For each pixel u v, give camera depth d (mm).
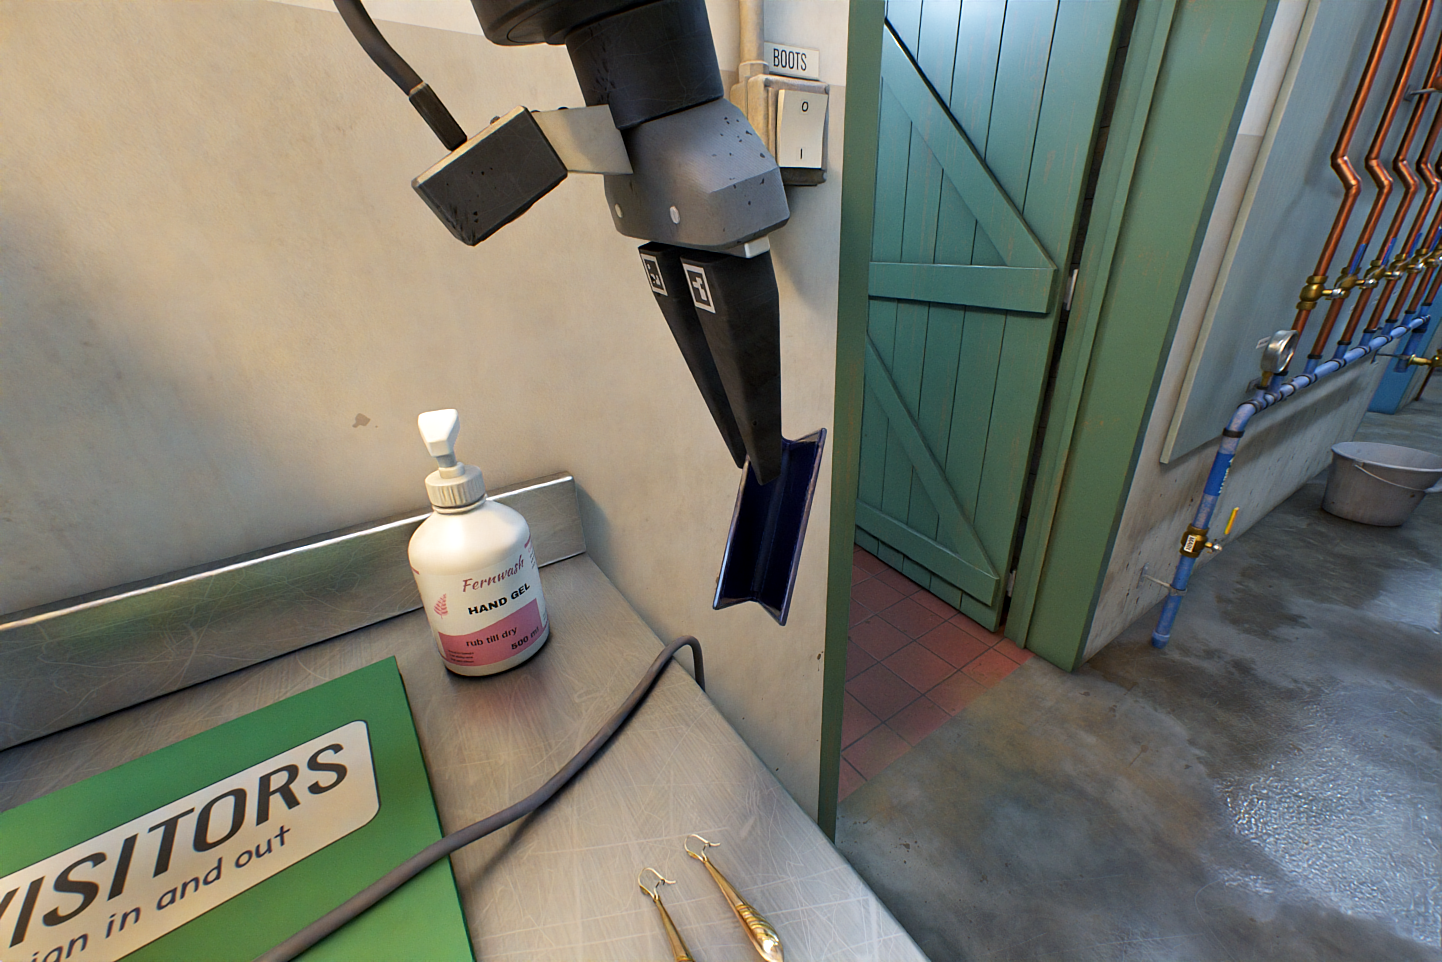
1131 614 1677
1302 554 2023
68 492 331
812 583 753
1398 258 1716
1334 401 2292
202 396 348
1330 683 1478
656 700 349
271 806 275
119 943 226
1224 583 1881
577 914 240
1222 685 1479
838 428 683
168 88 303
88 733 348
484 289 416
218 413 355
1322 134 1209
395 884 234
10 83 275
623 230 251
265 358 359
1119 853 1101
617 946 229
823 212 567
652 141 185
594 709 344
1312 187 1284
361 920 227
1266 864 1080
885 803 1210
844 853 1117
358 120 347
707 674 694
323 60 331
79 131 292
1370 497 2160
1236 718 1383
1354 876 1059
